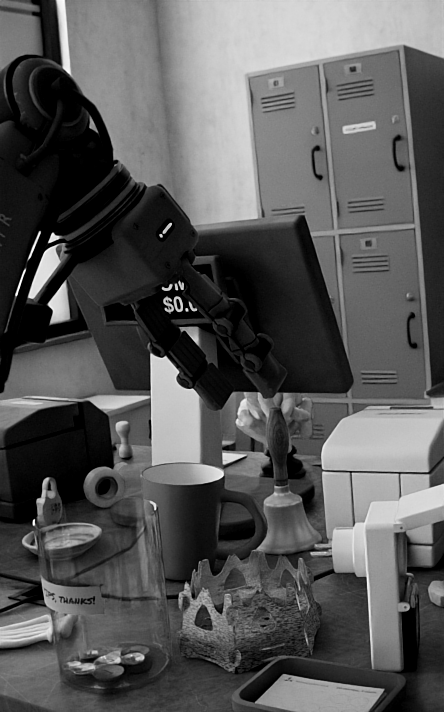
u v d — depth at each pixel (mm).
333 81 3050
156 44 3932
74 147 566
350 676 699
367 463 944
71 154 566
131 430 3257
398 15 3352
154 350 662
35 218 529
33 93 540
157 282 589
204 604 778
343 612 858
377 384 3147
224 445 3594
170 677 758
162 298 1125
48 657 815
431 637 782
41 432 1273
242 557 980
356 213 3087
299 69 3111
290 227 1045
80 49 3526
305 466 1410
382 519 720
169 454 1166
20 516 1245
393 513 731
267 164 3240
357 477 951
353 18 3452
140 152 3842
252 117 3242
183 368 664
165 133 3986
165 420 1169
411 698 681
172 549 964
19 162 525
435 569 939
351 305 3153
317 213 3166
